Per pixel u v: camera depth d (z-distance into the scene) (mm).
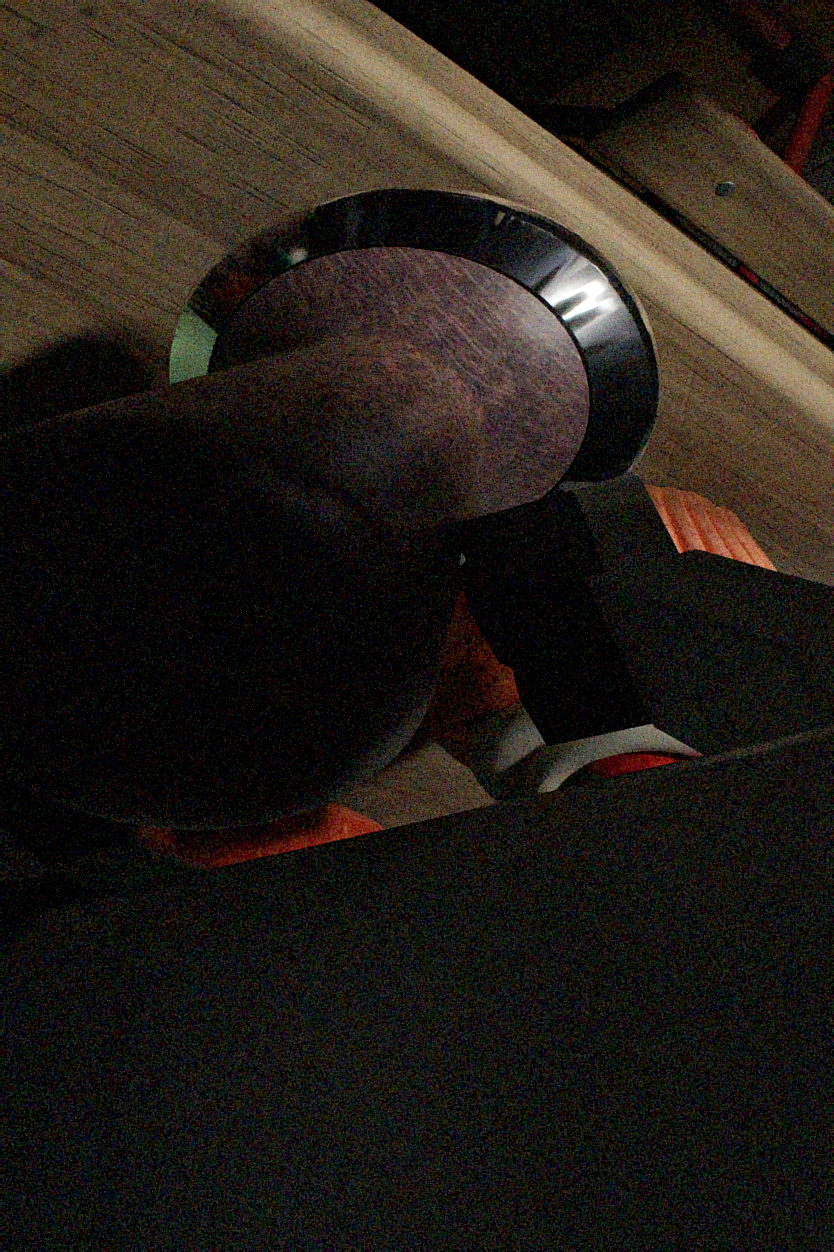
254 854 316
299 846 323
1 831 98
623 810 51
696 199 492
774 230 508
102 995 51
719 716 64
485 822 53
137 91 149
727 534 222
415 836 54
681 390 205
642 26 816
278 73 147
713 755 53
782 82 859
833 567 257
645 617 79
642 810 51
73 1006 51
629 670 88
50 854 101
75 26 139
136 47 143
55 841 100
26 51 142
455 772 348
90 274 177
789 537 246
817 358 216
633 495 90
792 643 67
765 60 842
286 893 53
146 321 186
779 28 803
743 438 217
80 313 184
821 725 61
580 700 91
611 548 85
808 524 242
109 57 144
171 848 306
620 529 86
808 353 214
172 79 147
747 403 208
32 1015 51
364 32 151
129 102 150
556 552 87
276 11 141
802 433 216
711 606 74
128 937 54
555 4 409
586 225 174
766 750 52
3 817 98
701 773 52
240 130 155
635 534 85
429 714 223
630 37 423
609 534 86
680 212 499
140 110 151
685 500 228
